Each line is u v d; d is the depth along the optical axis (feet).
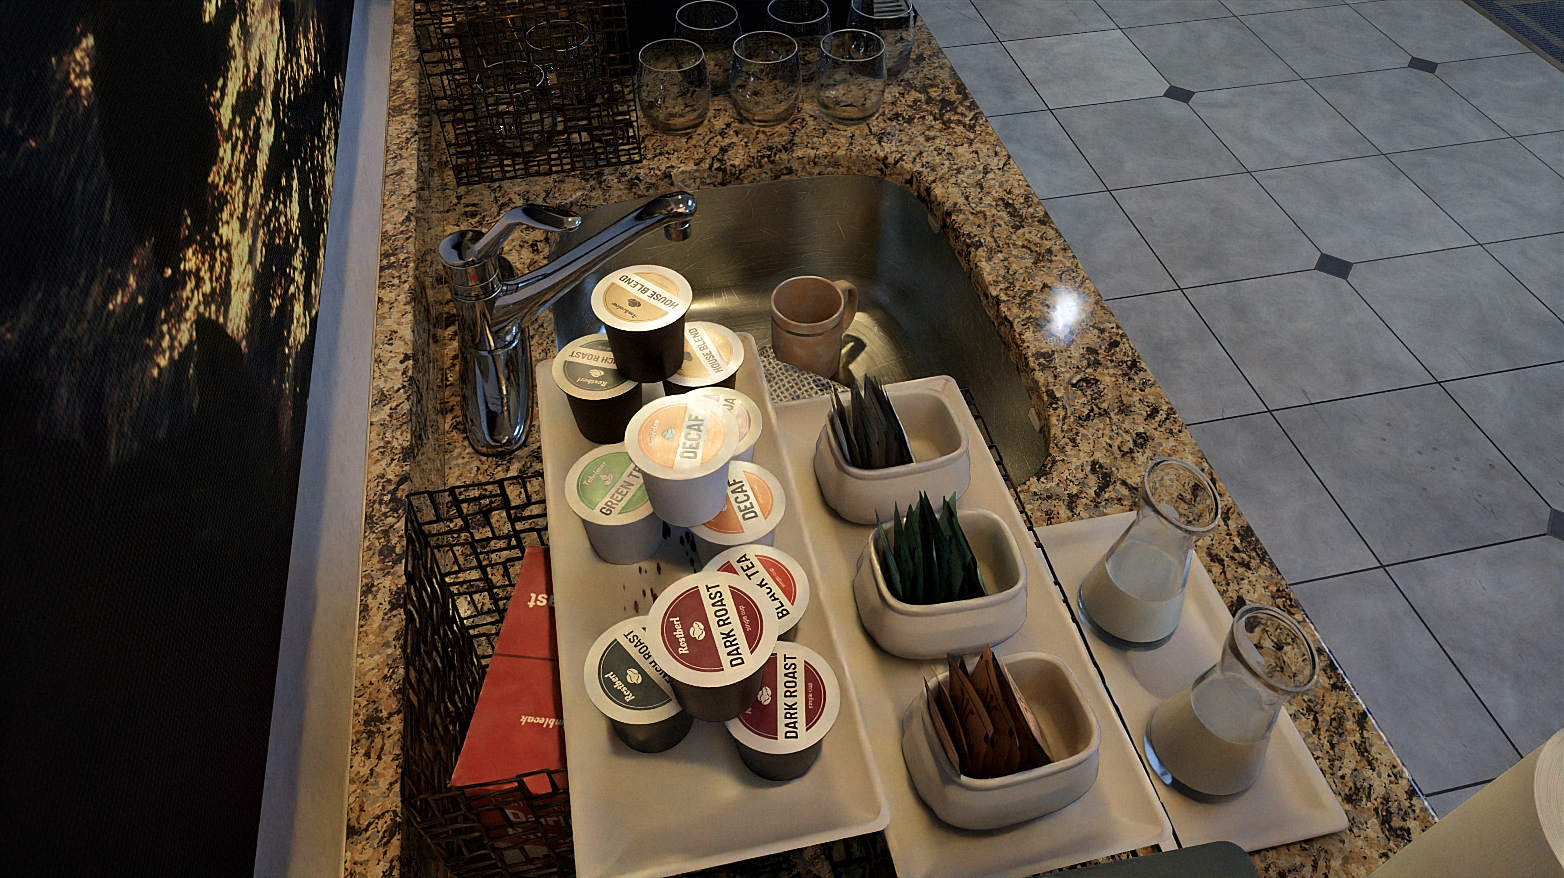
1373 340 7.458
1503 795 1.463
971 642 1.705
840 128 3.826
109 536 0.914
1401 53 10.221
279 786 1.524
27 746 0.751
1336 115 9.459
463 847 1.619
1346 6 10.875
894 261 3.992
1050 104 9.562
